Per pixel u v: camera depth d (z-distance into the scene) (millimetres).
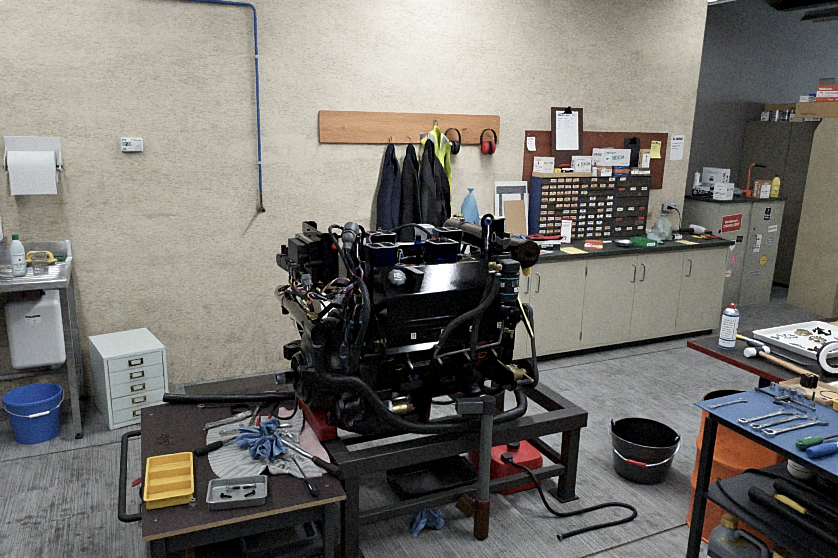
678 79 5496
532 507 3006
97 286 3940
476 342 2561
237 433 2697
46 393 3638
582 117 5151
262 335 4449
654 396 4269
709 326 5476
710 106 7244
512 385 2808
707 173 6365
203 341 4287
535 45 4844
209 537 2199
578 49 5010
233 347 4382
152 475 2334
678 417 3970
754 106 7533
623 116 5338
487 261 2685
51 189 3544
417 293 2483
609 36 5105
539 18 4807
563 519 2921
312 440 2645
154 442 2608
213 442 2560
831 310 6104
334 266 2518
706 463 2155
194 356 4284
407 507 2688
